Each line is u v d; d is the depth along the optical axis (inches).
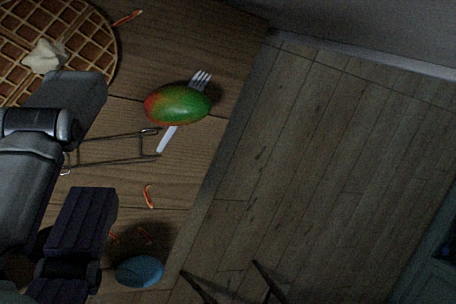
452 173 121.14
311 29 32.94
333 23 26.54
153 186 30.28
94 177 27.64
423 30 19.84
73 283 5.26
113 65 24.64
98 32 23.58
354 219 104.10
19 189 3.73
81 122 4.82
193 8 26.37
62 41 22.78
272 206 86.76
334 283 111.82
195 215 77.17
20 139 4.16
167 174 30.48
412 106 97.73
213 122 30.68
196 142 30.64
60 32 22.52
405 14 17.78
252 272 92.18
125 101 26.62
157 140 28.93
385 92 90.61
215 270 85.87
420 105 99.24
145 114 26.28
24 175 3.84
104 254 30.48
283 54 72.60
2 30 21.12
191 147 30.59
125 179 28.89
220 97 30.12
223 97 30.25
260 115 75.46
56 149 4.19
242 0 28.64
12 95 22.66
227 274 88.26
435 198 121.79
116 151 27.70
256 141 77.45
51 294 5.04
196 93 25.73
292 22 32.26
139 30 25.22
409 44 25.22
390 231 115.83
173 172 30.67
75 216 6.22
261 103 74.48
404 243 123.12
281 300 82.61
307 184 89.56
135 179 29.29
